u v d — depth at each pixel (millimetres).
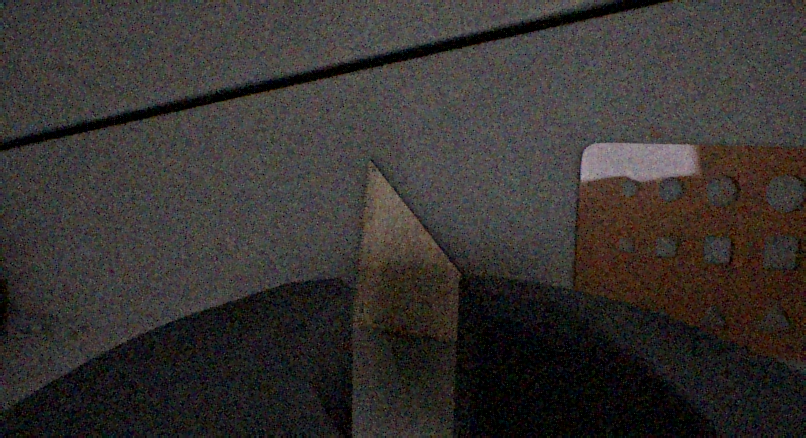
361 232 149
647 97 137
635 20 136
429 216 148
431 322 147
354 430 156
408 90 147
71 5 164
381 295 149
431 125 147
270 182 156
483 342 66
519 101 142
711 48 133
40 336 173
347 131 151
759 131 132
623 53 137
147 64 160
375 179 147
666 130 136
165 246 163
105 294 168
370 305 149
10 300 174
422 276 146
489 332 64
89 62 164
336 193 153
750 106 132
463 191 146
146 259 164
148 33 160
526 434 54
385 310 149
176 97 160
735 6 132
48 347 173
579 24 138
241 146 157
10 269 173
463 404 81
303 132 153
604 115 139
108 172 165
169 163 161
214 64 157
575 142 140
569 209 142
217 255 160
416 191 148
